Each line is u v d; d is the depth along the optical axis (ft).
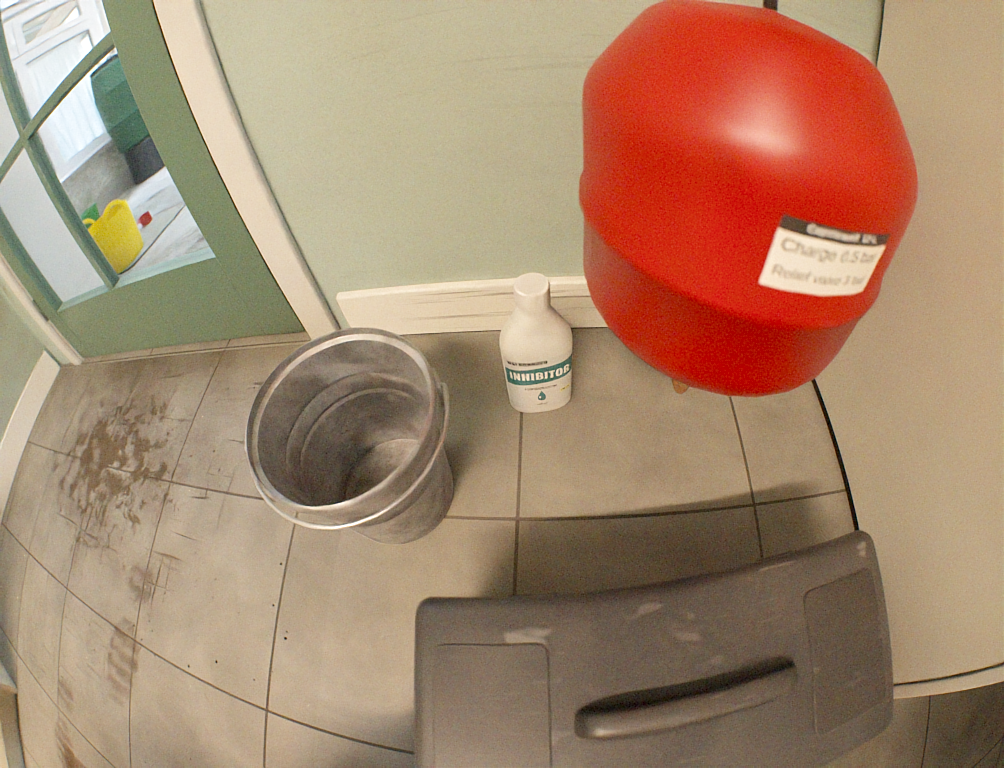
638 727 0.625
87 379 2.539
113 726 0.888
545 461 1.732
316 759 1.020
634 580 1.393
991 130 0.352
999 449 0.522
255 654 1.293
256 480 1.081
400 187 1.577
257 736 1.055
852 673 0.588
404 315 2.119
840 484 1.439
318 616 1.406
